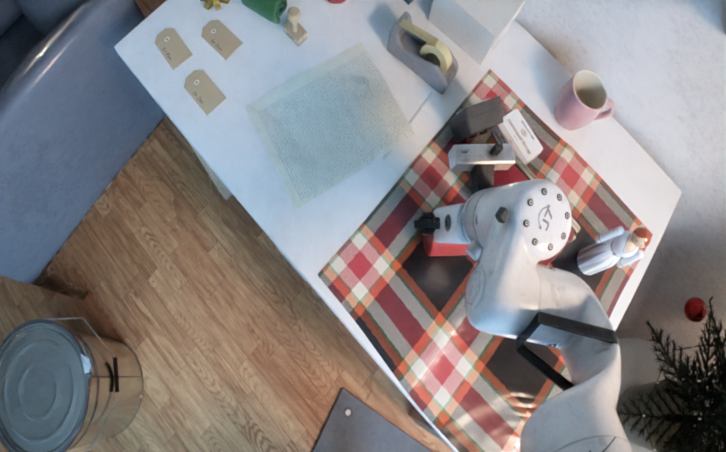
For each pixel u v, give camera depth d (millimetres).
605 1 726
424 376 678
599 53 805
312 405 1346
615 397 314
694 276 947
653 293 1106
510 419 672
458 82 836
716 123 688
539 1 838
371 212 747
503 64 857
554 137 821
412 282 719
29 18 994
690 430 758
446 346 693
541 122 827
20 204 903
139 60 791
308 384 1362
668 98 742
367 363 1395
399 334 694
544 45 900
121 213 1457
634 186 810
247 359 1366
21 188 883
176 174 1513
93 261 1403
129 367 1241
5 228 893
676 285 1015
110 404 1091
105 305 1369
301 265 712
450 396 675
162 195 1487
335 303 700
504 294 396
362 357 1399
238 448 1292
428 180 769
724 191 752
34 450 915
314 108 791
